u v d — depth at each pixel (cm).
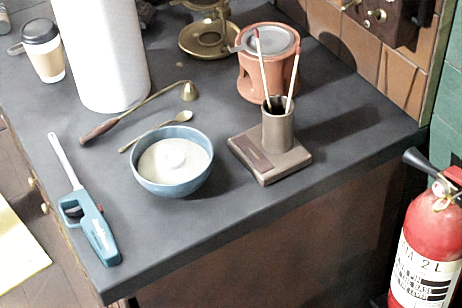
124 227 90.5
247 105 106.6
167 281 93.4
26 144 103.7
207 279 98.7
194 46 118.2
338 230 110.7
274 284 110.9
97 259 86.9
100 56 99.1
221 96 108.6
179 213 91.5
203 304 102.7
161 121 105.3
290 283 113.7
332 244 112.8
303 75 111.0
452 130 96.4
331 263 117.2
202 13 126.4
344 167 95.5
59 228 192.4
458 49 88.0
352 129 100.9
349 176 97.5
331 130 101.1
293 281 113.9
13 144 235.4
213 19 108.4
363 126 101.2
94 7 92.9
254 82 103.9
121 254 87.2
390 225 120.1
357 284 129.0
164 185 87.2
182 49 117.0
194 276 96.3
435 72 92.5
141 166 92.8
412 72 96.3
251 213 90.6
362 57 106.4
